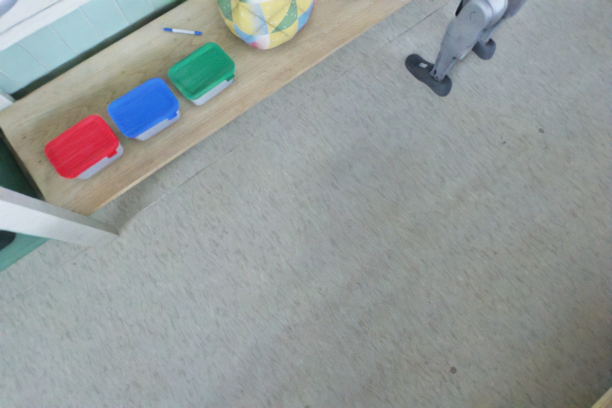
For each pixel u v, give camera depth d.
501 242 1.156
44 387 1.037
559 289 1.121
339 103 1.277
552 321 1.096
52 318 1.085
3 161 1.133
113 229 1.129
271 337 1.077
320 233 1.158
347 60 1.322
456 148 1.237
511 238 1.160
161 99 1.018
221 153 1.224
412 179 1.207
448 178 1.210
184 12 1.178
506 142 1.245
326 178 1.205
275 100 1.277
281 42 1.110
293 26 1.063
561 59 1.332
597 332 1.090
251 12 0.969
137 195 1.184
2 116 1.077
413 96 1.287
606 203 1.193
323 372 1.054
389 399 1.037
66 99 1.094
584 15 1.383
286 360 1.061
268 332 1.080
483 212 1.181
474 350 1.073
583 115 1.274
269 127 1.251
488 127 1.259
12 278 1.113
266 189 1.194
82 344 1.067
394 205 1.184
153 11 1.222
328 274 1.125
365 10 1.187
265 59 1.136
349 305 1.102
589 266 1.140
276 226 1.162
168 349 1.066
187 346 1.068
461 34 1.021
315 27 1.168
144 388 1.039
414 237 1.158
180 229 1.157
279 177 1.205
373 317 1.094
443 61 1.166
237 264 1.131
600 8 1.392
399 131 1.252
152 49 1.141
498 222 1.173
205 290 1.110
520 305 1.107
